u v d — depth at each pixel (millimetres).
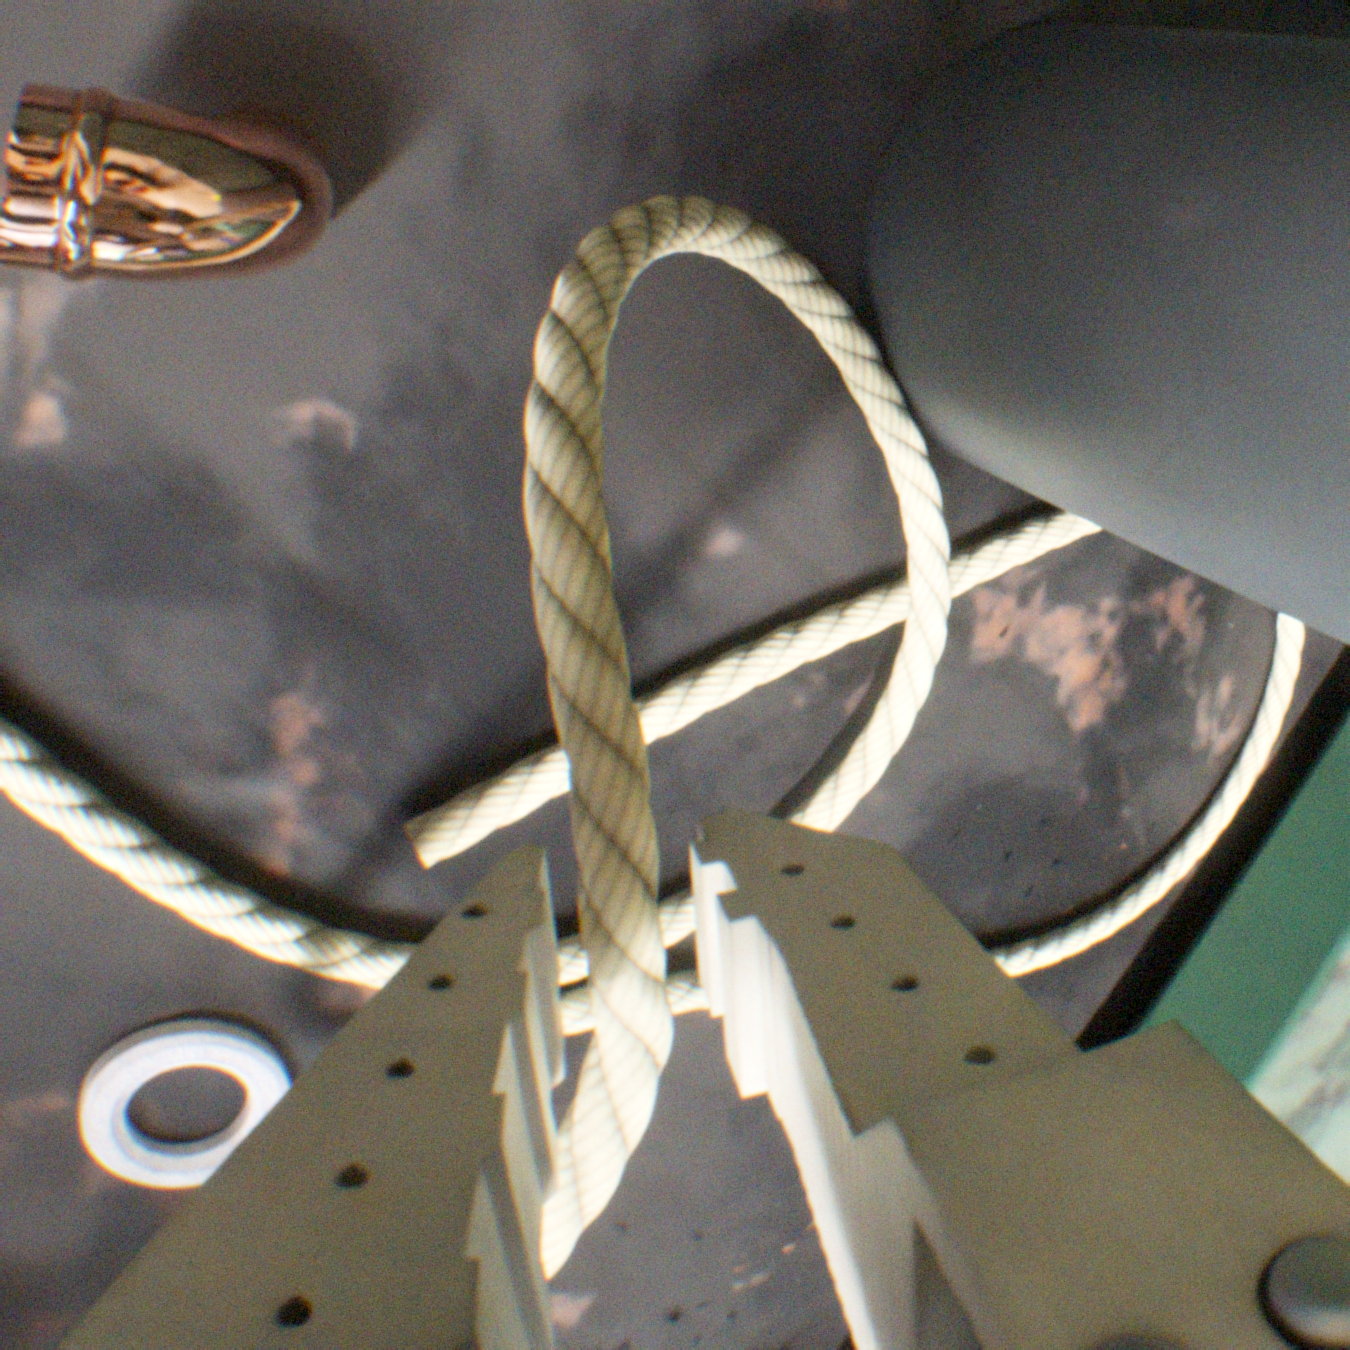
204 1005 109
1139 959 274
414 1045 57
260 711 113
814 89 156
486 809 131
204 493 105
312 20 105
